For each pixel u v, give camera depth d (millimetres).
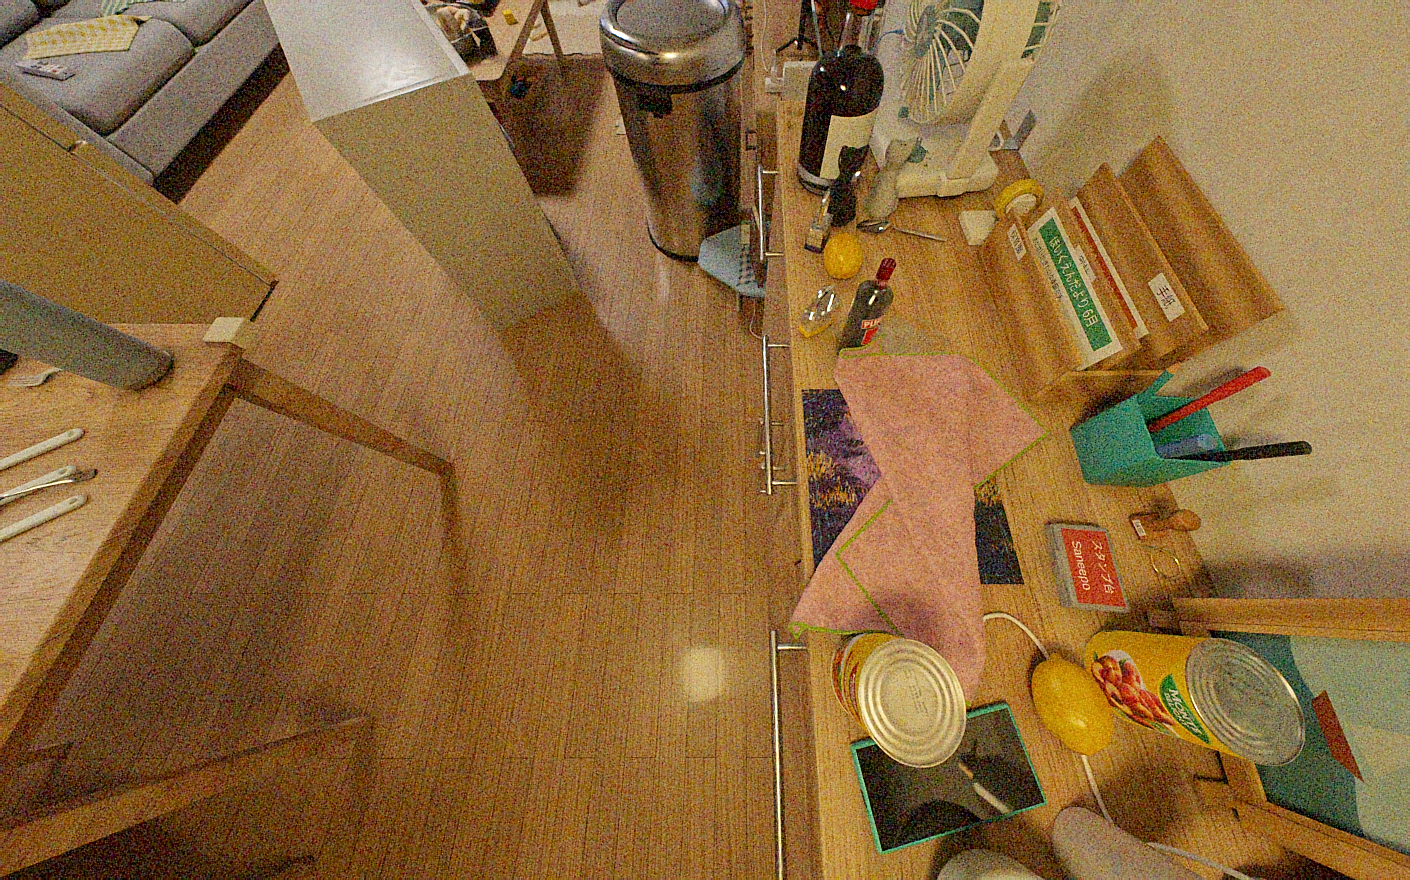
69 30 1661
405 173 1043
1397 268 305
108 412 659
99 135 1611
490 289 1421
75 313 598
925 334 552
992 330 556
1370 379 318
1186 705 300
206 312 1444
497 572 1208
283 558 1221
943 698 297
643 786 1004
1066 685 345
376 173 1010
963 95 523
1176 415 423
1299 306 359
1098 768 358
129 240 1261
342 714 1061
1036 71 678
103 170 1208
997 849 336
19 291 549
